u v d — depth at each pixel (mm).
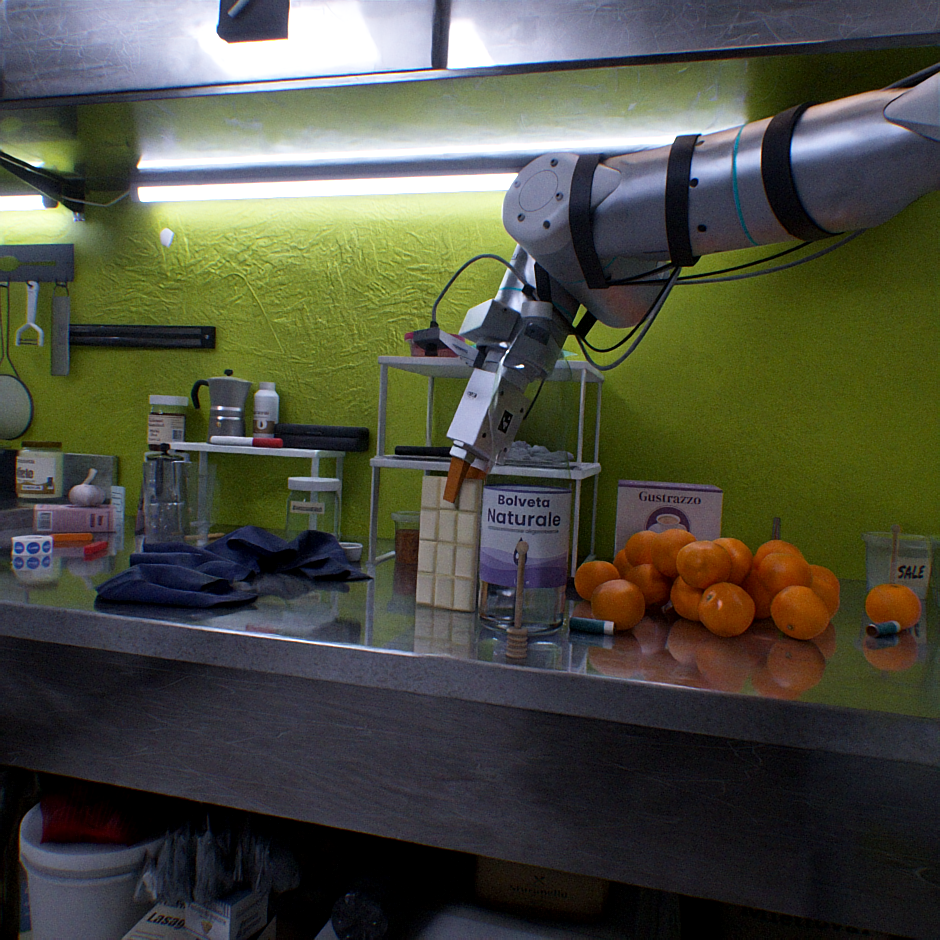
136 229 1617
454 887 967
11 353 1707
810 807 660
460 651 751
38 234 1680
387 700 756
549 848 719
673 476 1355
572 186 730
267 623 820
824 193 615
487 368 923
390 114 1153
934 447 1249
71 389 1670
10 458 1687
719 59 940
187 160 1404
